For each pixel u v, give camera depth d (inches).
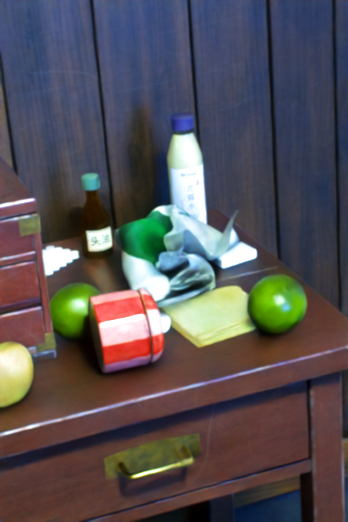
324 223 79.51
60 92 70.10
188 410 57.14
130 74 71.15
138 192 74.11
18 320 57.24
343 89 76.37
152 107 72.39
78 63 69.83
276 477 60.43
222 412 57.86
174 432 57.33
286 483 85.27
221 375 55.95
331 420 60.10
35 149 70.84
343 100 76.66
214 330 59.43
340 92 76.38
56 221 72.96
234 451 58.95
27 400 55.27
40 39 68.56
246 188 76.57
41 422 53.43
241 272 66.01
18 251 56.00
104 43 69.92
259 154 76.00
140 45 70.71
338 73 75.84
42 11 68.01
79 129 71.32
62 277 67.27
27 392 55.94
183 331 59.99
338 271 81.62
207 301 62.40
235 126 74.72
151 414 55.14
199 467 58.58
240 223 77.35
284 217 78.30
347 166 78.54
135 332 55.09
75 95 70.48
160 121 72.89
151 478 57.84
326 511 62.16
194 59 72.20
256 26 72.77
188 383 55.52
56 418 53.63
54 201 72.45
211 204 76.13
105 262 68.67
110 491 57.31
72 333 58.98
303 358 56.93
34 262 56.43
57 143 71.17
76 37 69.23
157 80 71.87
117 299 55.67
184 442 57.68
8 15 67.44
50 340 58.22
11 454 53.38
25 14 67.75
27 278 56.61
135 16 69.96
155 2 70.07
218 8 71.52
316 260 80.36
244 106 74.43
